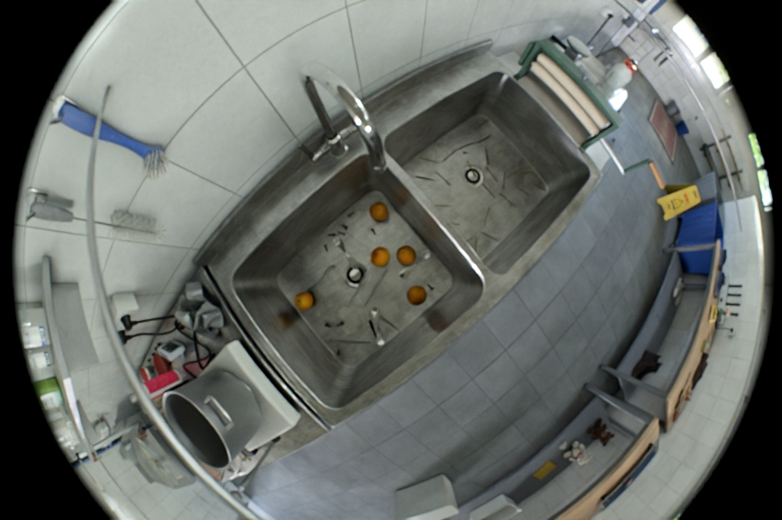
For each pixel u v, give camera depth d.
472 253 0.576
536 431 1.423
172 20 0.075
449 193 0.846
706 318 0.574
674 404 0.555
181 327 0.529
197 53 0.153
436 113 0.652
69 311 0.110
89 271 0.183
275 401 0.497
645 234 1.479
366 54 0.386
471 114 0.834
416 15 0.333
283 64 0.287
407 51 0.444
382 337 0.826
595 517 0.493
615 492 0.481
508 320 1.460
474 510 1.165
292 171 0.572
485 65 0.598
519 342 1.454
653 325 1.229
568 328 1.455
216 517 0.824
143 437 0.523
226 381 0.433
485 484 1.404
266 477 1.407
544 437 1.419
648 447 0.540
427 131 0.730
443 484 1.289
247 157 0.422
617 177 1.498
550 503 0.968
